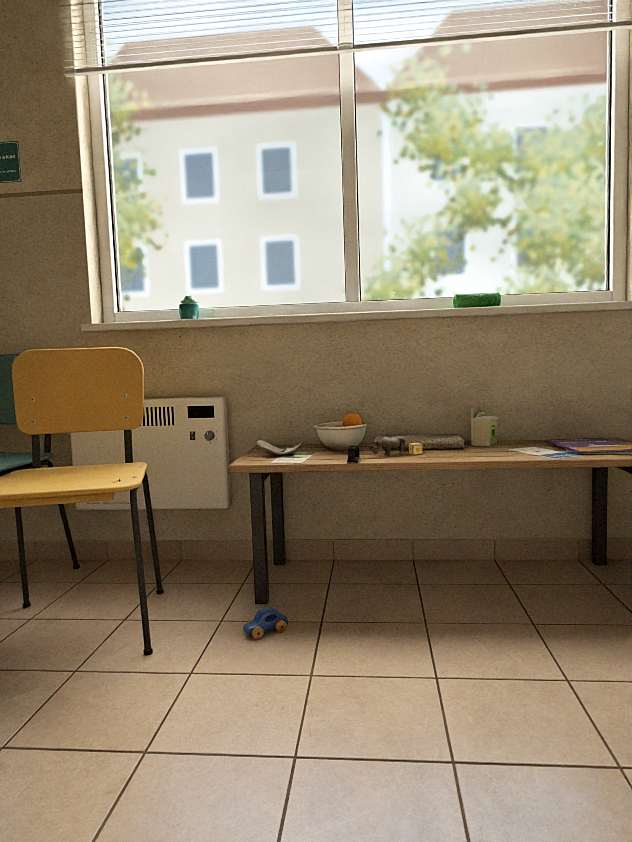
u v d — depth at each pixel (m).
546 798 1.024
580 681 1.387
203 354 2.264
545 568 2.118
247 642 1.633
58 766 1.149
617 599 1.837
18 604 1.955
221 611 1.845
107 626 1.765
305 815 1.004
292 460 1.875
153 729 1.256
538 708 1.284
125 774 1.120
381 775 1.094
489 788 1.052
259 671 1.478
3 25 2.218
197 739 1.218
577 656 1.498
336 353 2.215
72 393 1.898
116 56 2.151
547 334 2.135
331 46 2.073
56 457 2.362
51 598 1.996
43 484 1.596
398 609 1.815
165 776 1.111
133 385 1.933
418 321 2.175
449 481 2.220
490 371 2.167
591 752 1.137
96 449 2.254
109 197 2.359
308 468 1.809
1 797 1.071
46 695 1.402
